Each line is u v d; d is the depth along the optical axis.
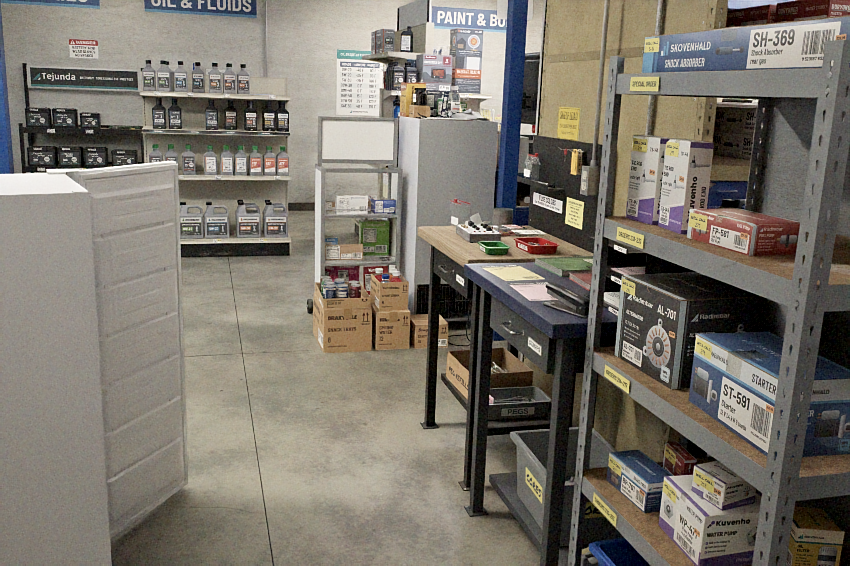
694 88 1.580
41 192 1.881
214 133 6.796
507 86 4.585
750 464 1.444
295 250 7.427
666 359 1.790
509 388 3.247
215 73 6.708
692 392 1.697
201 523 2.744
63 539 2.054
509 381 3.293
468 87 6.855
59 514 2.036
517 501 2.707
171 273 2.708
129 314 2.533
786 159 1.986
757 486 1.427
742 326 1.796
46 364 1.944
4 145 3.958
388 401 3.886
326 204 5.004
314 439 3.434
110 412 2.499
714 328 1.775
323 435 3.477
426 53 7.054
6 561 1.993
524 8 4.491
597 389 3.051
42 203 1.865
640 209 1.904
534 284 2.460
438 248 3.154
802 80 1.295
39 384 1.945
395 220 5.134
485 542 2.691
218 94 6.738
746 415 1.512
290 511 2.843
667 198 1.802
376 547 2.638
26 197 1.845
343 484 3.052
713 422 1.602
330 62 9.564
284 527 2.738
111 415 2.505
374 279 4.731
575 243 3.129
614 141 1.949
